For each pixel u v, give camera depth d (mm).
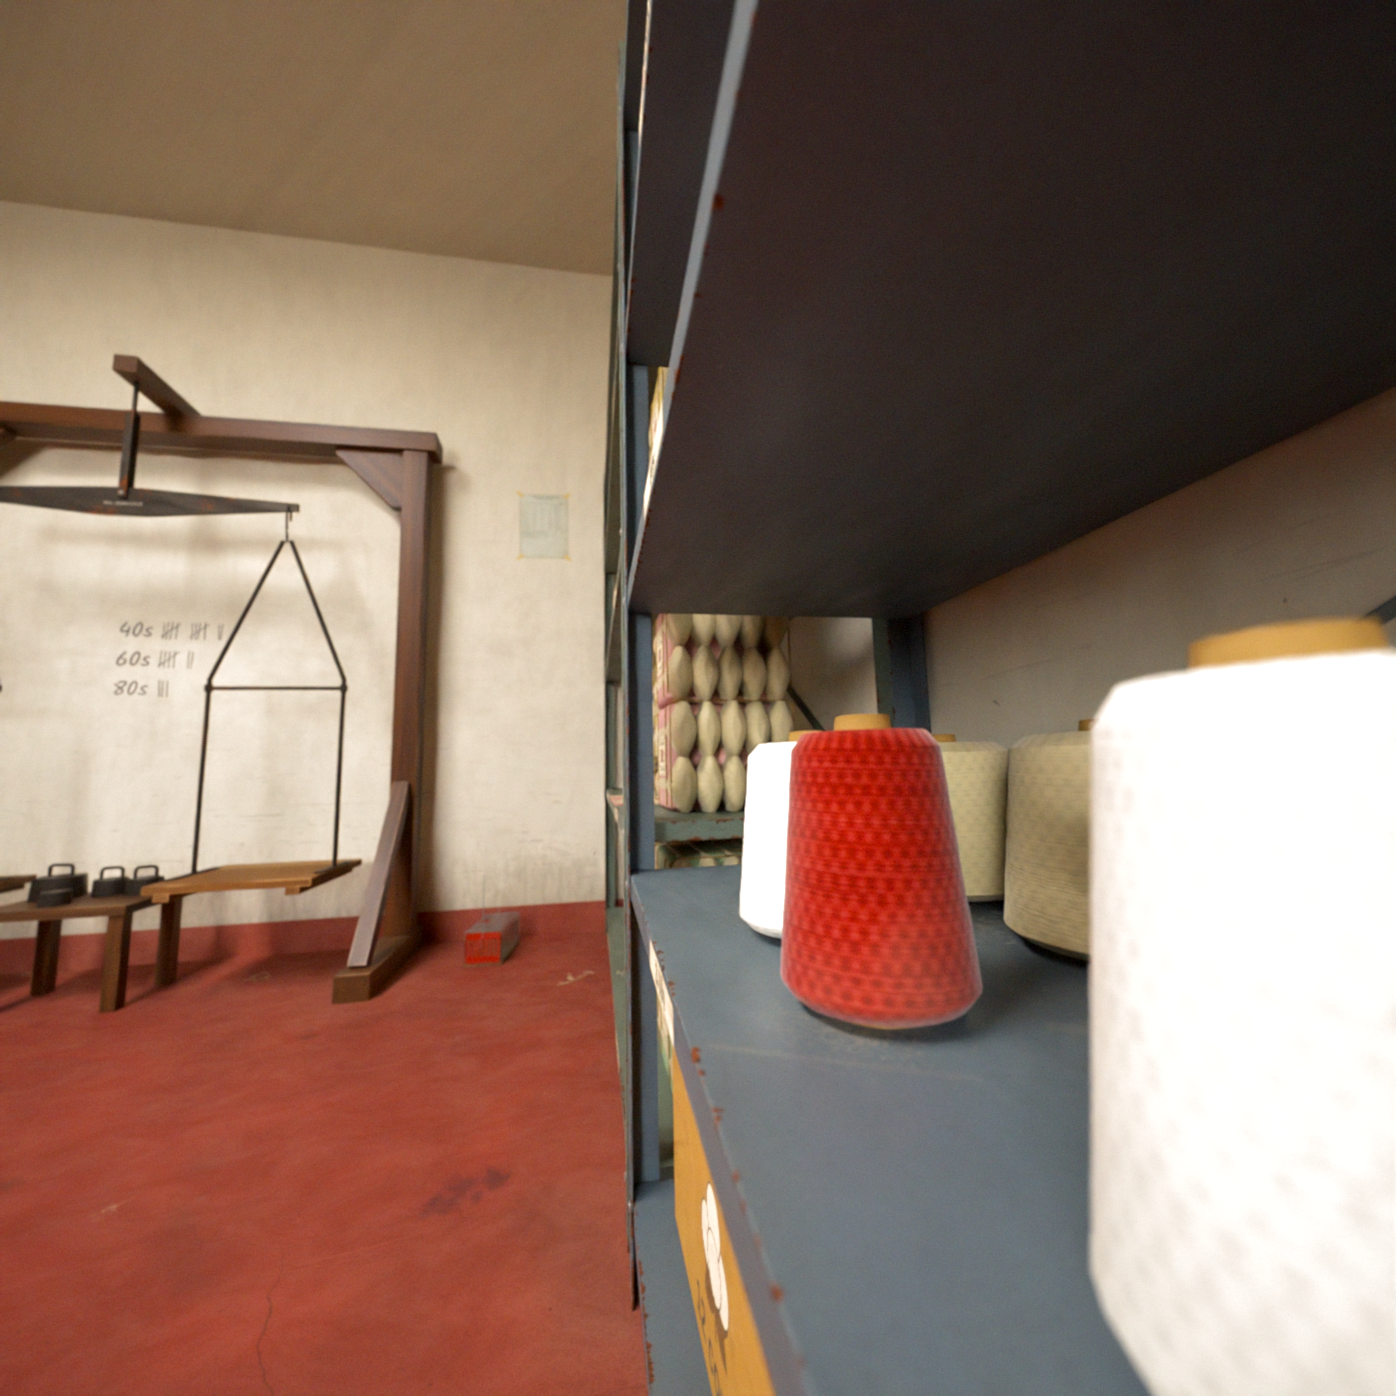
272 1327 715
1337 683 110
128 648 2261
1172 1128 119
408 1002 1720
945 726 881
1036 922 414
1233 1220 109
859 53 191
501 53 1936
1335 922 104
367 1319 723
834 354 332
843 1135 227
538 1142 1058
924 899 307
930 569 709
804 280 280
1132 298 296
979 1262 168
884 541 615
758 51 190
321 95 2043
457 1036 1491
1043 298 295
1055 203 244
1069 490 508
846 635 1225
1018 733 730
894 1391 134
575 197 2430
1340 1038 101
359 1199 927
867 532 590
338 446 2327
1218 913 116
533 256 2703
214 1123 1141
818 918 320
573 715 2529
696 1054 293
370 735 2375
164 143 2184
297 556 2055
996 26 185
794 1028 319
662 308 813
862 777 321
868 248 264
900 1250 173
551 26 1869
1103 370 351
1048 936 403
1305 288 293
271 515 2415
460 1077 1290
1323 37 190
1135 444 436
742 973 406
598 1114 1139
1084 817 395
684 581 731
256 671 2331
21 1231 878
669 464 448
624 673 914
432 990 1810
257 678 2328
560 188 2390
